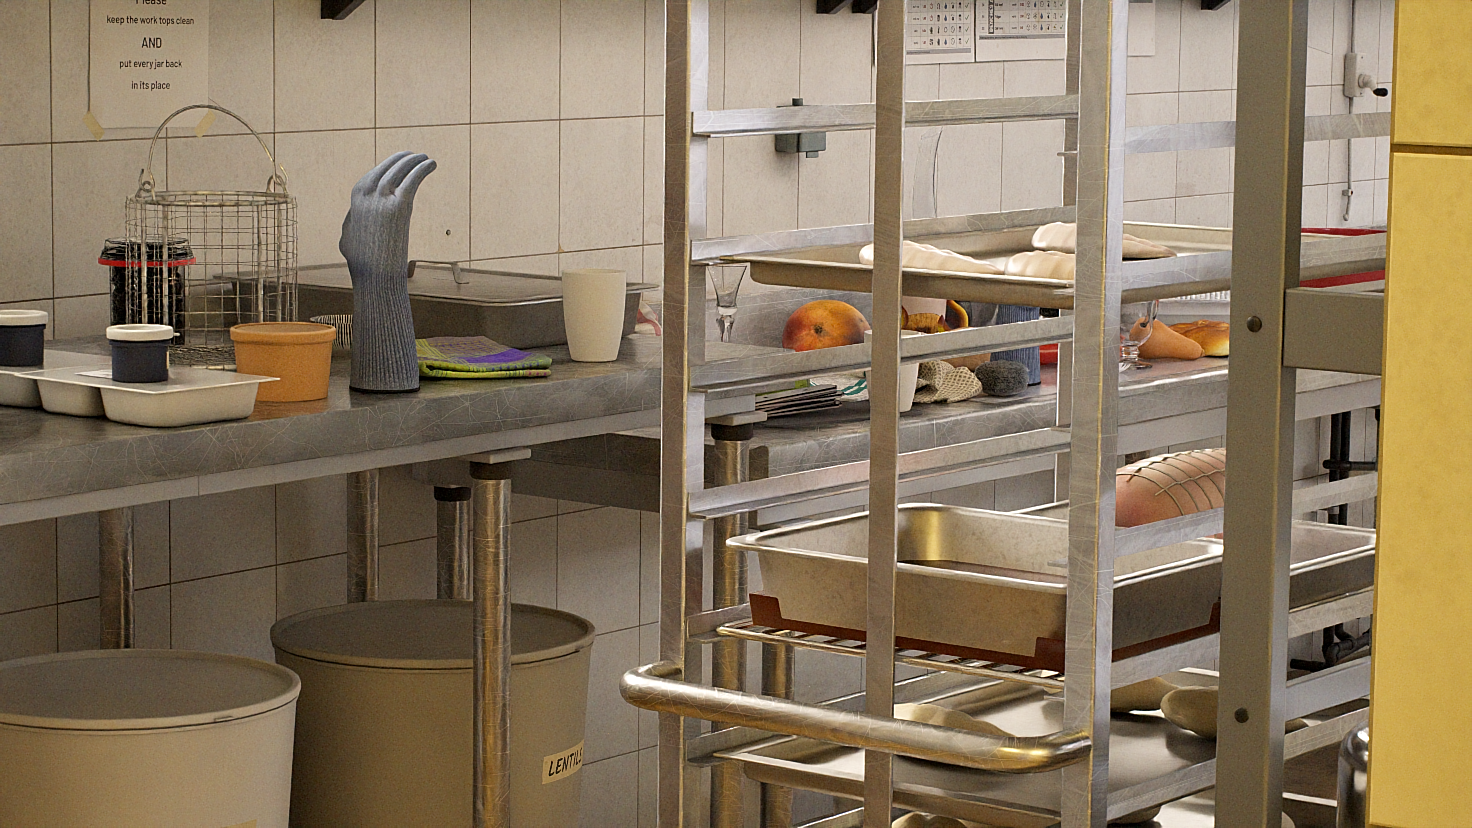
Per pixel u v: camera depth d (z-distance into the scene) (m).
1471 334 1.017
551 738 4.440
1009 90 6.316
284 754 4.148
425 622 4.617
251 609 4.941
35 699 4.117
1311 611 2.766
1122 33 2.426
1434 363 1.025
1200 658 2.636
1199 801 3.062
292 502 4.986
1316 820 2.994
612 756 5.602
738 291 5.749
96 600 4.712
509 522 4.213
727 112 2.677
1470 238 1.014
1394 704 1.043
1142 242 2.910
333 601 5.070
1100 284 2.437
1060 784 2.713
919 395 5.159
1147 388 5.386
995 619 2.573
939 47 6.127
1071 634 2.479
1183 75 6.781
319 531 5.034
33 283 4.577
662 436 2.688
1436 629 1.033
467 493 5.121
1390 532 1.039
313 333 3.980
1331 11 7.217
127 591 4.622
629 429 4.386
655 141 5.547
